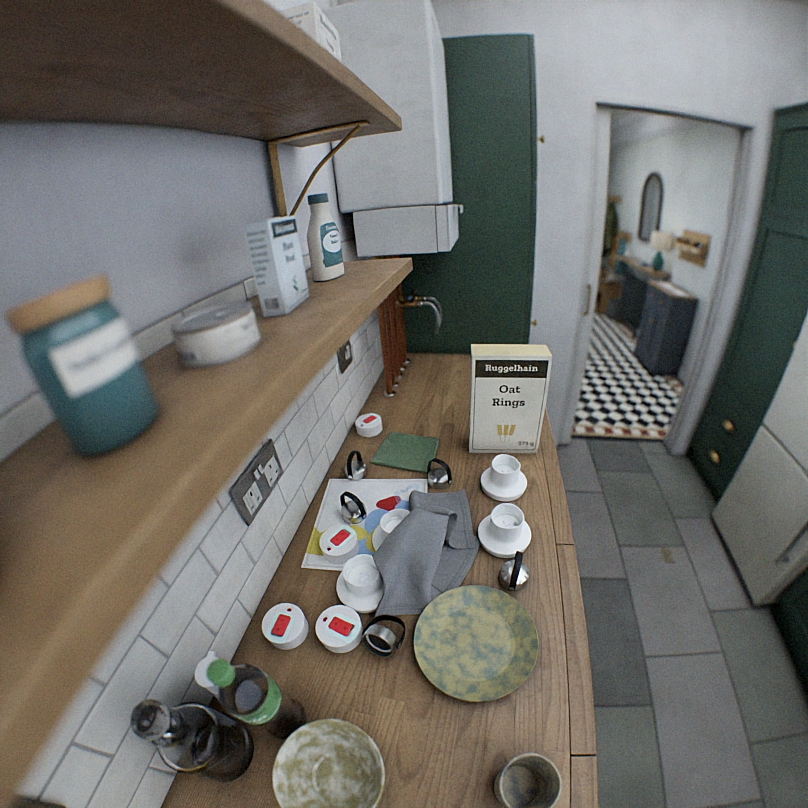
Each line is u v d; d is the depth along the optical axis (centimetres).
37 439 22.8
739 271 139.3
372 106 41.8
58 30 9.8
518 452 93.9
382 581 62.5
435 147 75.4
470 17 107.7
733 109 98.5
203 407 24.2
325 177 79.7
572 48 106.4
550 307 180.3
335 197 87.0
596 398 279.3
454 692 45.4
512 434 91.0
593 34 100.0
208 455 19.4
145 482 17.4
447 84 94.0
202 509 18.7
